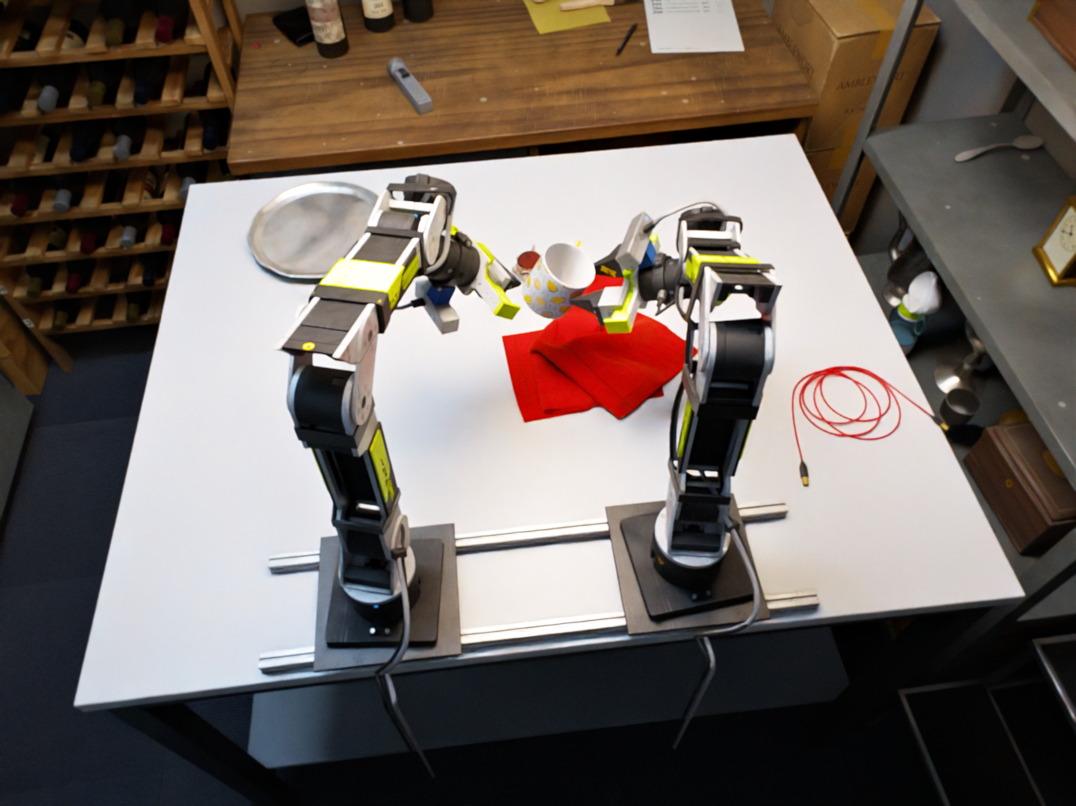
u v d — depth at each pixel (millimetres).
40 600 2043
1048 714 1837
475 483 1196
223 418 1276
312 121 1717
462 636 1042
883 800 1738
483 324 1383
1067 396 1280
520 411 1267
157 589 1107
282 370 1331
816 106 1730
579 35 1897
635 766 1784
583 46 1869
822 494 1175
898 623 1830
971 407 1608
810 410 1263
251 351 1357
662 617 1042
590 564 1116
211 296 1434
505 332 1371
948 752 1578
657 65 1817
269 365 1338
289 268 1452
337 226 1516
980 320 1379
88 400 2413
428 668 1058
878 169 1646
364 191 1562
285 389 1308
